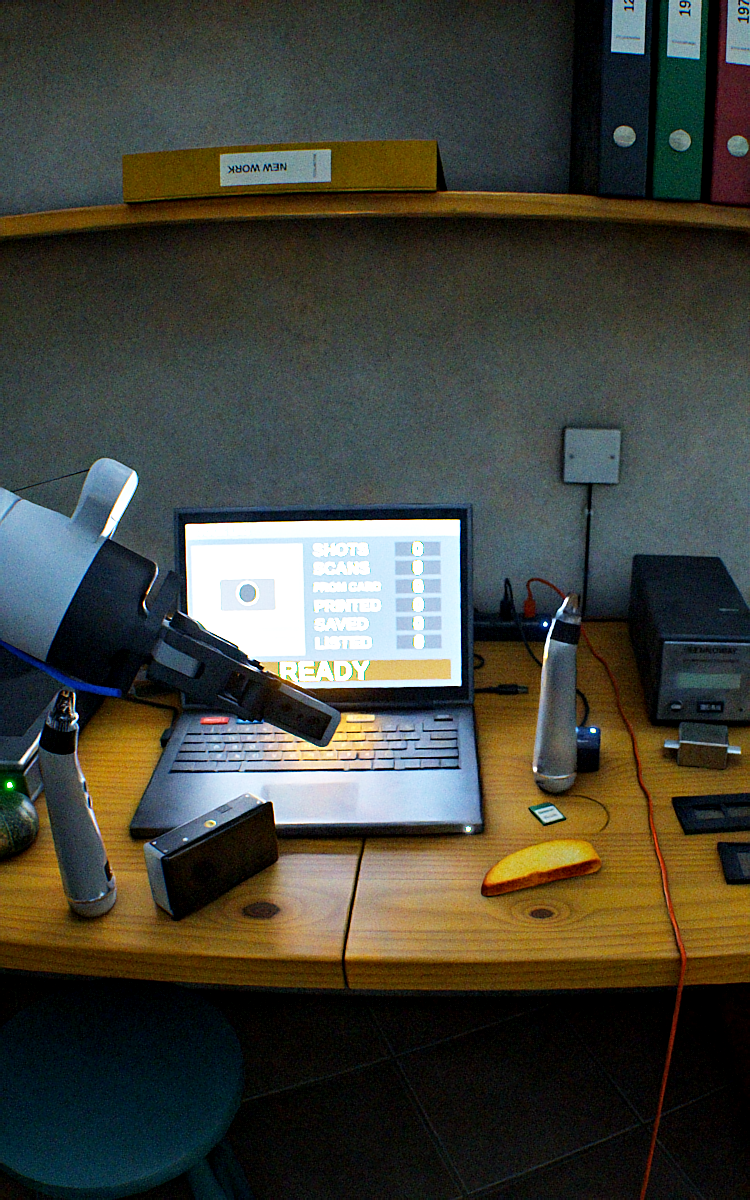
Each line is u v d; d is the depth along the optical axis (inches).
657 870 32.52
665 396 48.49
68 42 38.57
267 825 31.26
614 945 28.97
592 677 46.17
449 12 39.68
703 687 40.85
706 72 32.24
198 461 48.55
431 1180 50.81
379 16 39.56
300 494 49.68
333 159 32.83
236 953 27.85
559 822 35.02
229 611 39.98
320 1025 61.69
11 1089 33.82
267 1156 51.44
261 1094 55.78
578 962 28.47
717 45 31.78
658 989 65.60
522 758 39.10
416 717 40.61
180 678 17.46
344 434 48.46
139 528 49.89
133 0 38.02
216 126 41.31
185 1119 33.80
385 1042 60.76
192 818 33.11
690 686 40.81
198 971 28.01
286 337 46.13
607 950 28.76
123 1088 34.81
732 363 47.89
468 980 28.57
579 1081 58.24
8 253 42.96
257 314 45.52
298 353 46.52
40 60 38.79
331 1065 58.50
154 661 17.29
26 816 31.12
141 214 33.61
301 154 32.64
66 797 26.70
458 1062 59.40
